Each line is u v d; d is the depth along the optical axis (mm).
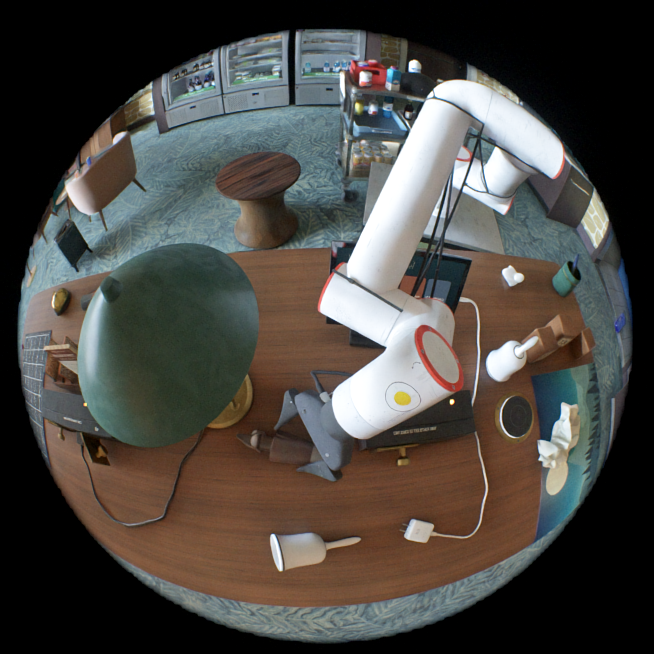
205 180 2165
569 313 667
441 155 330
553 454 487
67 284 675
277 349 606
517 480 491
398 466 473
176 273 269
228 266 326
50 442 466
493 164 485
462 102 291
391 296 391
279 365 593
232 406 536
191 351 255
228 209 1999
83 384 256
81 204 1578
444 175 347
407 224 362
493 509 469
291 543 399
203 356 262
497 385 581
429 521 469
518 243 1974
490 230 812
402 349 302
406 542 452
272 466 513
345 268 409
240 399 542
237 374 282
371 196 841
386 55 2486
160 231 1925
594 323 1710
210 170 2228
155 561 395
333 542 437
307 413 426
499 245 787
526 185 2393
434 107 312
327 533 462
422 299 430
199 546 433
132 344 229
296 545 397
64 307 626
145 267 256
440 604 949
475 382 582
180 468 494
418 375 282
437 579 407
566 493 452
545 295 687
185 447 518
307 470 458
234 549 438
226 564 421
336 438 385
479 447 523
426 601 981
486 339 625
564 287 656
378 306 387
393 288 399
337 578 420
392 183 361
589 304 1785
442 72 2810
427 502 485
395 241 369
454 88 282
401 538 456
